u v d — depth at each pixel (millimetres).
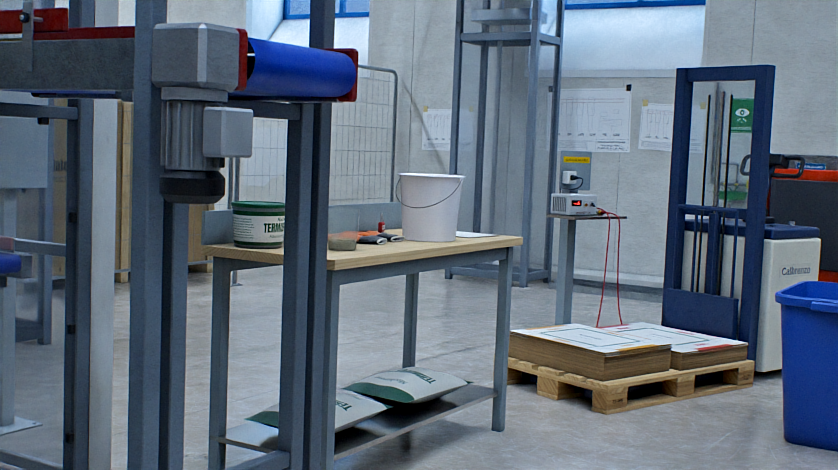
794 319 4523
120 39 2413
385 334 6862
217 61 2122
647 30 9942
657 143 9523
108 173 3466
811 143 8836
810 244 6038
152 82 2230
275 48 2326
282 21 12484
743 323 5852
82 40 2478
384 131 11043
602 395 4991
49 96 3159
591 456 4285
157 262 2283
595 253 9887
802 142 8873
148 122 2232
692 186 9378
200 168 2143
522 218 9456
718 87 9177
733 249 5843
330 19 2752
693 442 4558
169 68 2131
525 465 4126
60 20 2570
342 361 5955
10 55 2614
